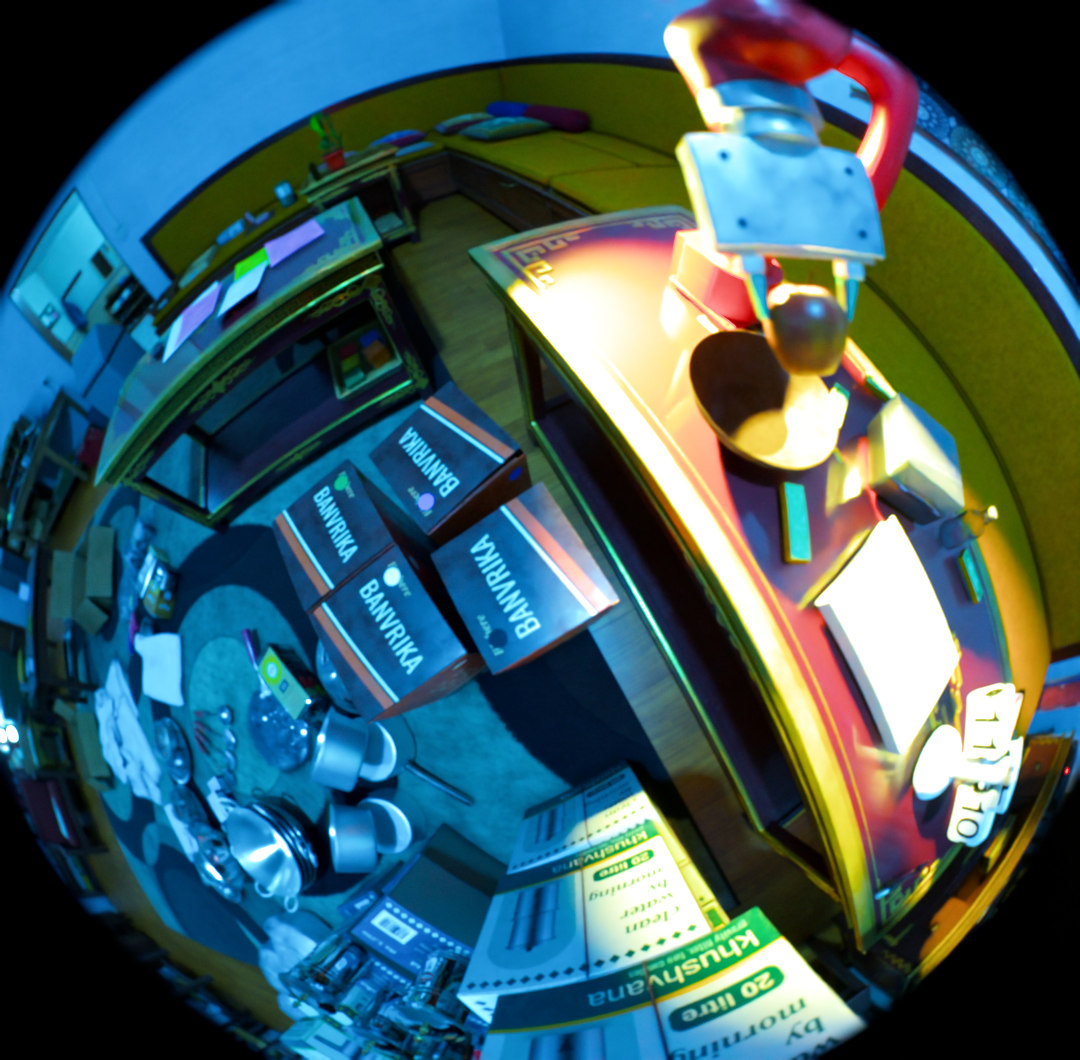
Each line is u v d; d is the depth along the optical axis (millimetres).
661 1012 90
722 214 134
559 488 1007
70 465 1169
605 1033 80
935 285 434
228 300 579
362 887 600
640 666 849
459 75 1098
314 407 1037
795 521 302
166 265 1179
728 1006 69
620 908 273
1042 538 311
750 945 130
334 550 516
